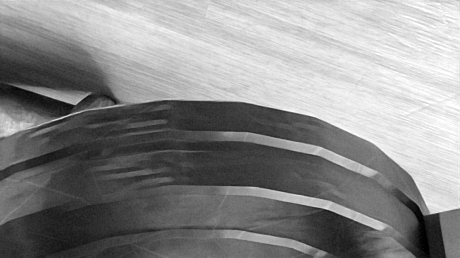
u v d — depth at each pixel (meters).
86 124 0.137
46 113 0.517
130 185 0.131
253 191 0.132
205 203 0.133
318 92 0.473
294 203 0.134
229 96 0.496
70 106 0.521
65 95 0.538
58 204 0.132
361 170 0.142
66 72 0.521
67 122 0.138
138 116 0.136
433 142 0.477
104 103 0.518
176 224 0.135
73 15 0.481
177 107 0.137
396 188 0.146
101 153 0.135
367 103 0.469
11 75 0.538
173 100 0.137
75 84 0.527
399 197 0.147
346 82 0.461
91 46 0.496
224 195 0.132
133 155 0.134
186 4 0.450
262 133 0.137
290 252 0.139
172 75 0.496
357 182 0.140
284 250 0.138
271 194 0.133
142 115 0.136
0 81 0.546
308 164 0.137
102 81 0.518
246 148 0.136
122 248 0.136
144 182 0.131
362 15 0.423
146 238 0.136
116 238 0.136
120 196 0.131
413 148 0.486
